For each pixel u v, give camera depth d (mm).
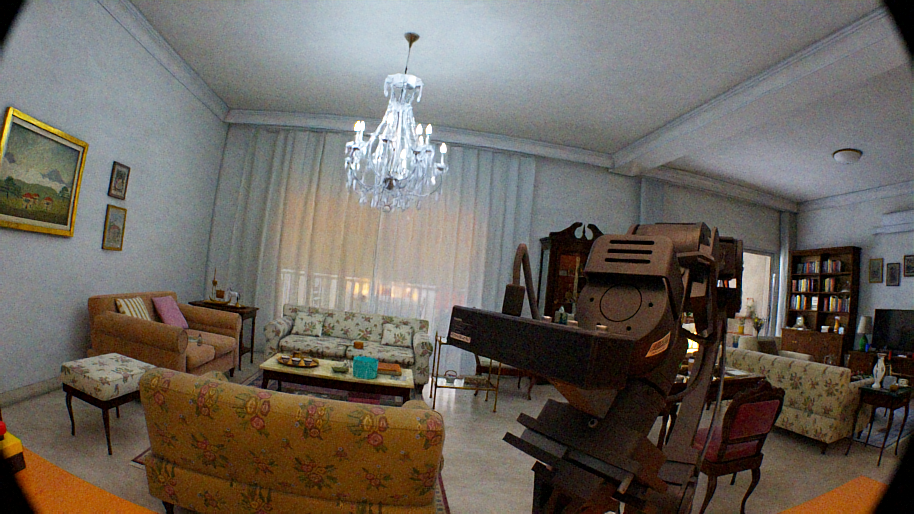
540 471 282
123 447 1762
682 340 279
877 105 2361
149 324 2509
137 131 3100
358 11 2845
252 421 1353
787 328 5751
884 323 3776
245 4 2666
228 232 5190
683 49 2739
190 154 4282
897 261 3779
